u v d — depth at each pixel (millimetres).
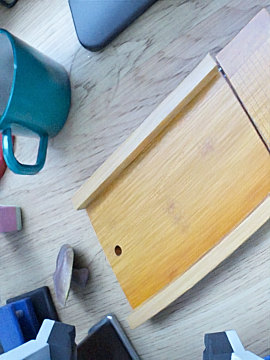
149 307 222
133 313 224
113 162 252
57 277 237
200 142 255
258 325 229
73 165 299
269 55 254
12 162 225
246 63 257
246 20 281
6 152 224
